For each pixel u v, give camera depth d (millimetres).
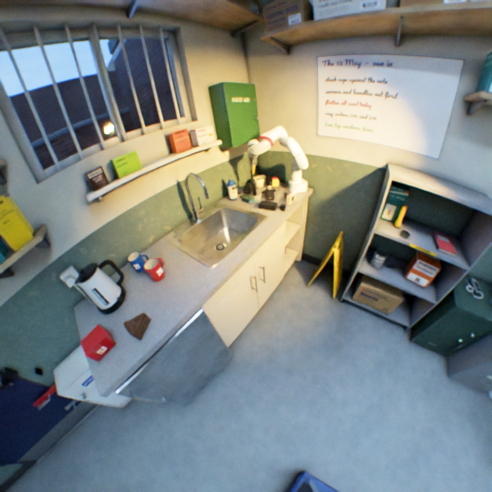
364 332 1249
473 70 278
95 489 429
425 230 873
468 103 376
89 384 693
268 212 1180
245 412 955
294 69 894
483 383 462
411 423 605
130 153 696
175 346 673
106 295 659
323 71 797
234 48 892
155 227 1053
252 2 555
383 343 1127
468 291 681
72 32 298
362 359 1085
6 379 375
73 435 682
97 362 502
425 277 899
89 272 601
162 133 851
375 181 1043
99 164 657
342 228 1459
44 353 584
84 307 721
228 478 601
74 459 544
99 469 541
